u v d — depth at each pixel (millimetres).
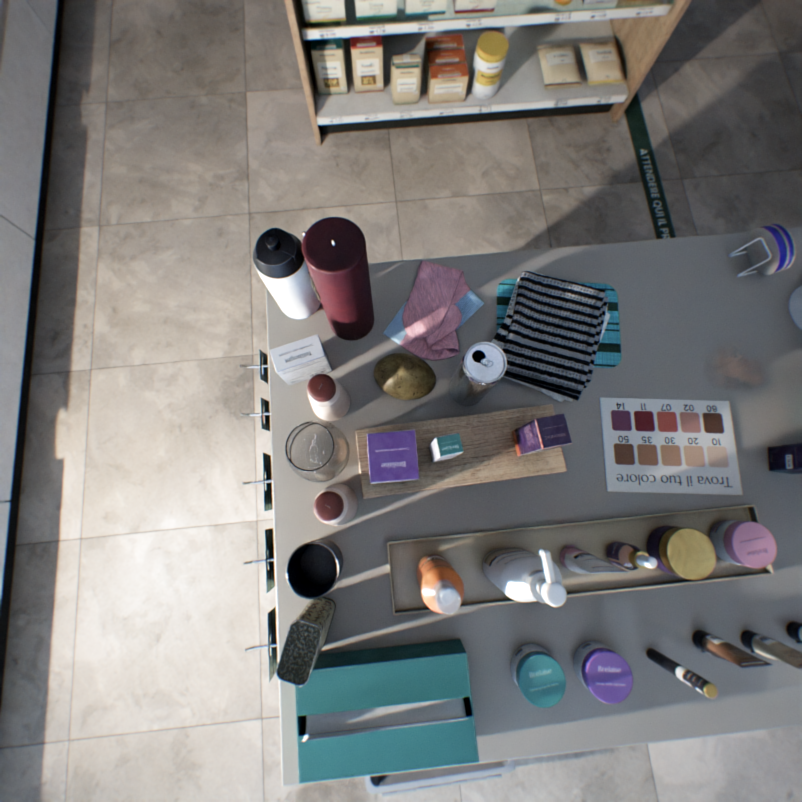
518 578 527
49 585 1494
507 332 714
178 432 1610
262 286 1739
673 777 1381
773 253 717
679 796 1370
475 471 648
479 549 669
